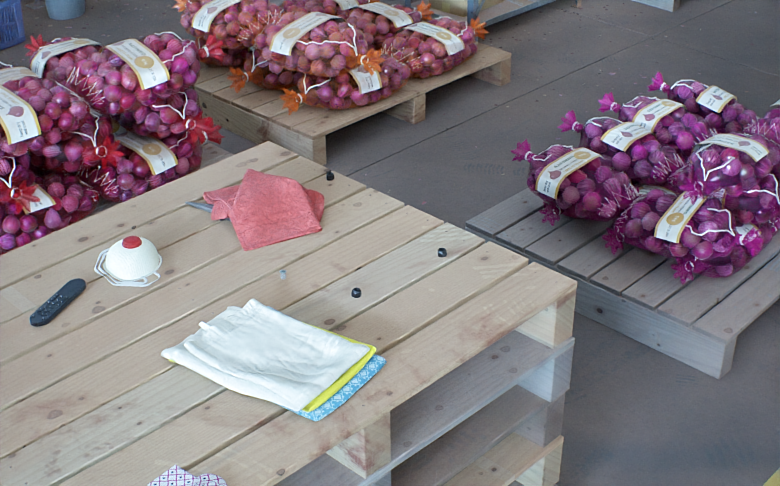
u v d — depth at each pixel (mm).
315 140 4416
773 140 3508
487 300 2376
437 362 2192
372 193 2777
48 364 2179
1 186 3473
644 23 5921
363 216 2680
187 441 1988
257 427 2042
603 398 3238
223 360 2152
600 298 3520
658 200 3474
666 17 6009
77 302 2367
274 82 4708
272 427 2025
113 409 2063
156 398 2093
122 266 2436
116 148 3961
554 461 2675
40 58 4276
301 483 2107
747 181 3385
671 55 5528
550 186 3611
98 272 2466
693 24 5923
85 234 2611
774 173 3640
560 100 5041
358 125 4816
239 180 2842
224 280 2443
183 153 4000
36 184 3702
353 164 4505
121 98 3713
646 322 3423
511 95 5086
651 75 5302
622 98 5066
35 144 3514
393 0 6210
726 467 2970
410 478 2329
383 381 2142
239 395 2103
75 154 3682
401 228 2633
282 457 1956
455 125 4817
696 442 3063
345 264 2499
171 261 2509
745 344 3453
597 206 3536
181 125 3933
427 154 4579
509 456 2601
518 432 2660
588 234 3749
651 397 3238
